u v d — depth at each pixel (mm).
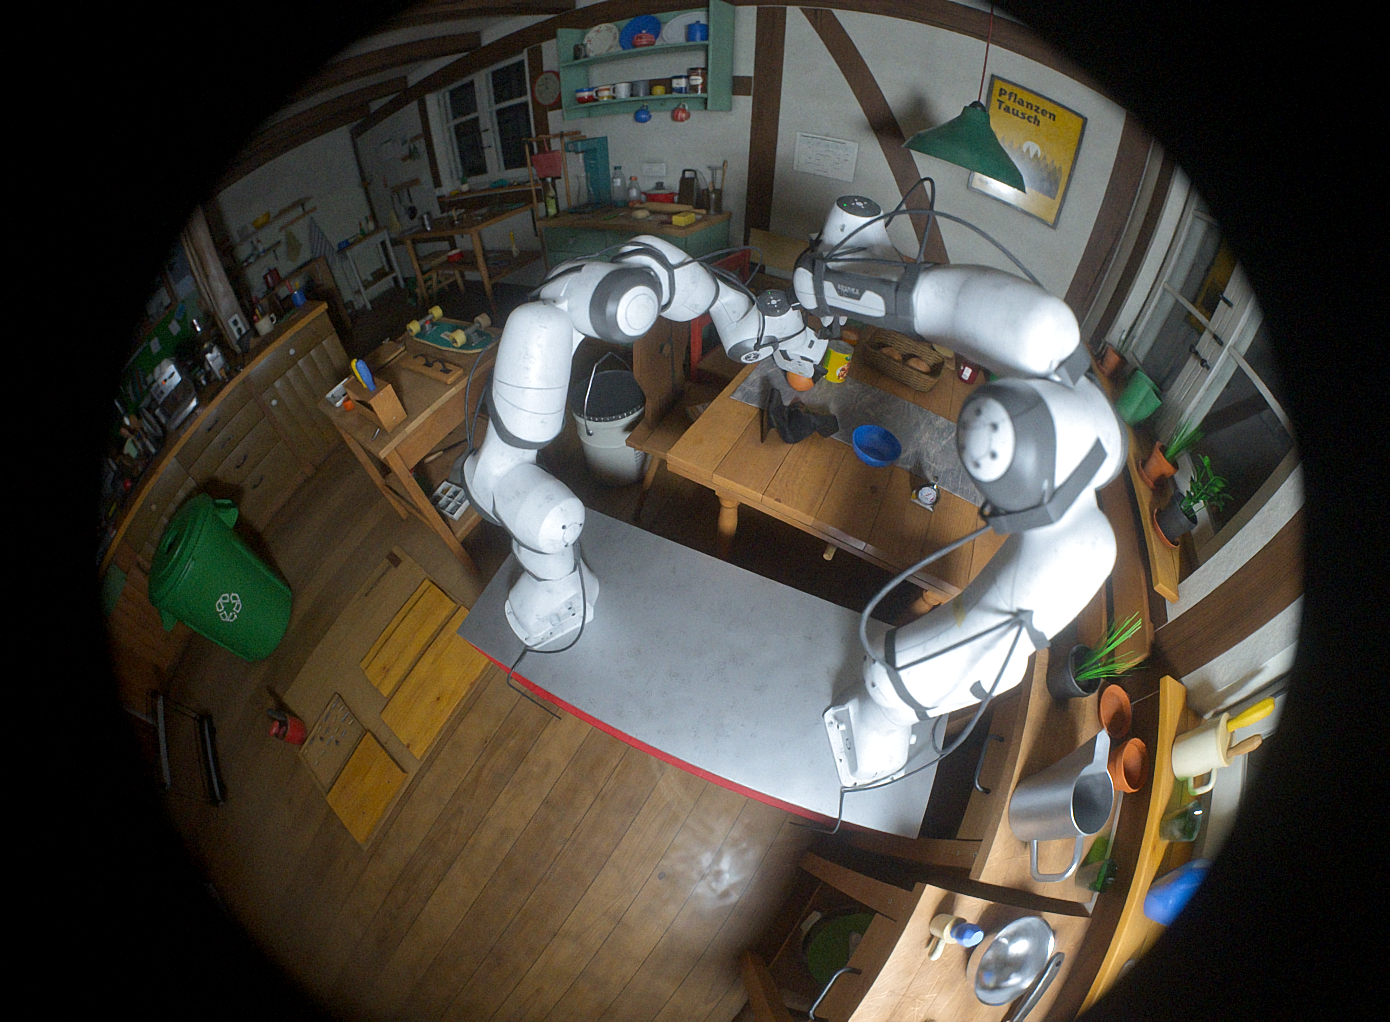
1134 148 494
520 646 844
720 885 1028
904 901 468
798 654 849
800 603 914
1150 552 579
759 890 1016
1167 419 691
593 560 967
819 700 794
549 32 1114
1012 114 771
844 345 1077
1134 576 656
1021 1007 223
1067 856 410
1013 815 466
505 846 1056
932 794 905
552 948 866
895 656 458
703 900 999
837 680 817
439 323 1375
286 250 2252
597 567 957
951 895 405
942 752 421
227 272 1710
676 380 1441
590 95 1384
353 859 910
